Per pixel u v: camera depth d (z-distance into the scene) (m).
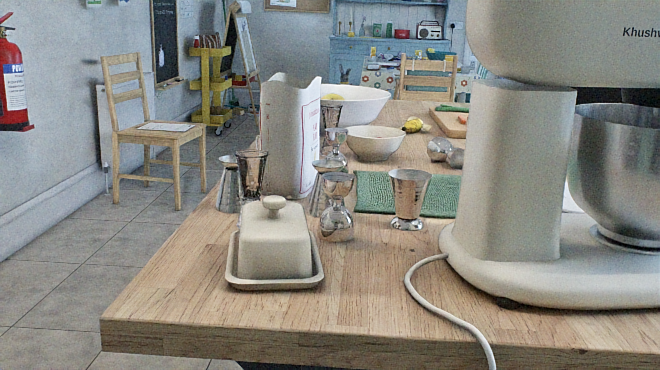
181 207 3.781
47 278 2.770
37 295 2.611
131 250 3.111
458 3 7.067
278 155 0.982
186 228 0.860
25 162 3.131
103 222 3.482
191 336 0.613
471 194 0.722
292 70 7.393
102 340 0.621
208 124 5.770
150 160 4.104
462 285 0.715
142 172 4.508
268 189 1.003
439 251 0.812
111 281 2.764
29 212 3.152
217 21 6.860
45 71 3.279
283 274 0.688
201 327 0.610
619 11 0.629
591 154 0.706
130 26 4.400
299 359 0.613
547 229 0.694
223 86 5.716
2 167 2.935
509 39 0.631
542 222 0.691
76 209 3.668
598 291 0.649
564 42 0.630
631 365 0.592
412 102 2.082
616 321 0.644
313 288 0.693
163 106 5.198
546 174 0.676
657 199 0.673
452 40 7.183
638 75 0.653
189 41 5.844
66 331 2.340
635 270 0.683
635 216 0.693
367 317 0.633
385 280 0.720
